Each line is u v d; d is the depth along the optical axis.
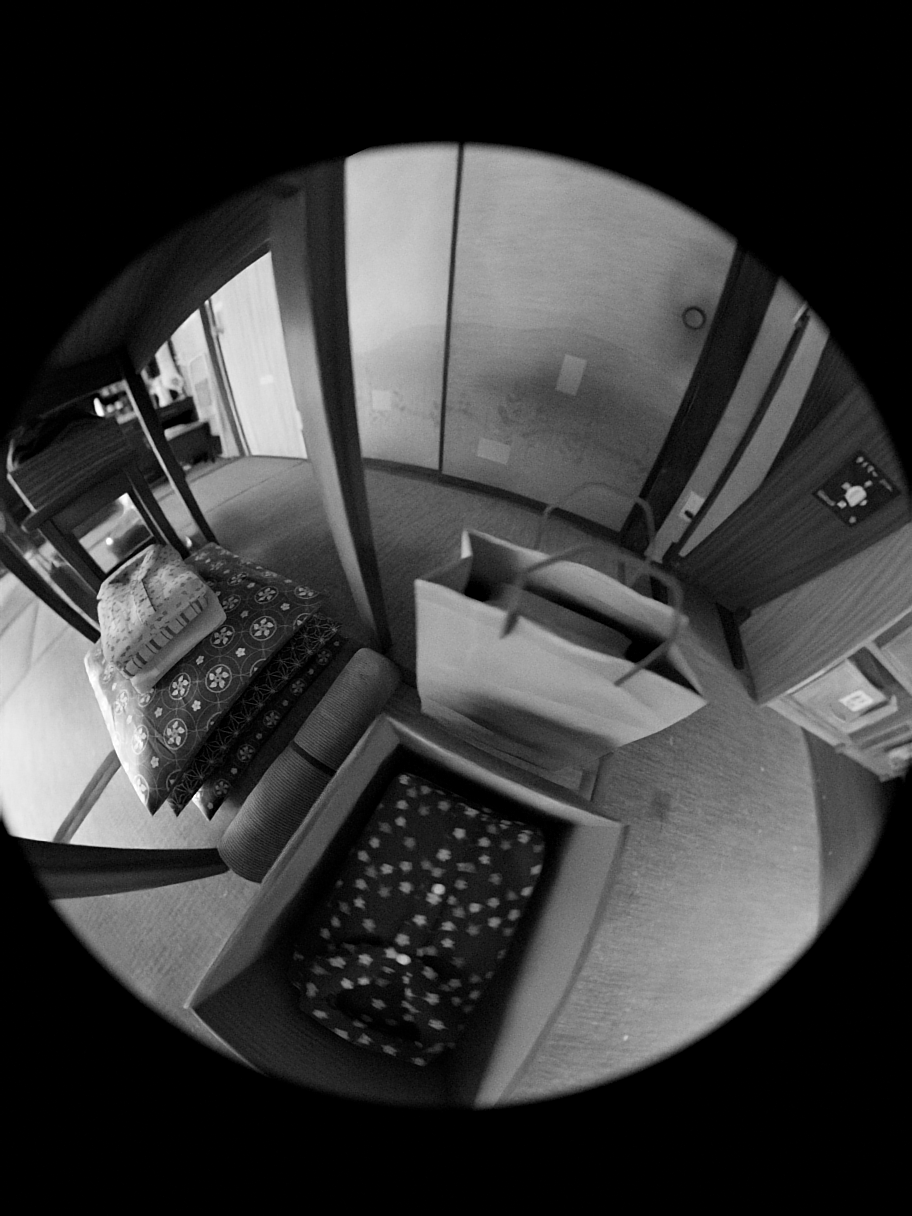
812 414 0.173
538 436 0.764
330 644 0.476
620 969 0.171
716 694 0.488
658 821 0.323
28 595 0.511
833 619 0.275
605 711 0.204
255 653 0.320
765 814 0.285
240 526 0.817
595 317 0.403
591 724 0.235
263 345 0.790
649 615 0.219
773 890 0.175
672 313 0.293
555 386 0.613
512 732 0.318
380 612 0.427
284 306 0.101
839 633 0.253
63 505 0.169
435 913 0.152
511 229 0.274
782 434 0.255
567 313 0.427
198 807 0.263
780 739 0.391
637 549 0.844
